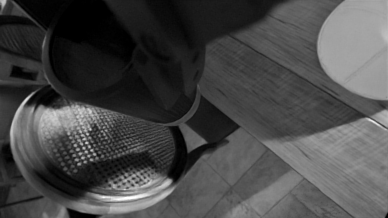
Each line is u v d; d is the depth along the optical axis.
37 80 2.005
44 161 0.286
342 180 0.221
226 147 1.062
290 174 0.899
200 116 0.652
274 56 0.266
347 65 0.211
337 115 0.227
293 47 0.255
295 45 0.254
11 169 2.518
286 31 0.260
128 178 0.354
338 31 0.216
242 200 1.004
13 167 2.486
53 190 0.254
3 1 1.428
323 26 0.236
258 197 0.964
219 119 0.620
